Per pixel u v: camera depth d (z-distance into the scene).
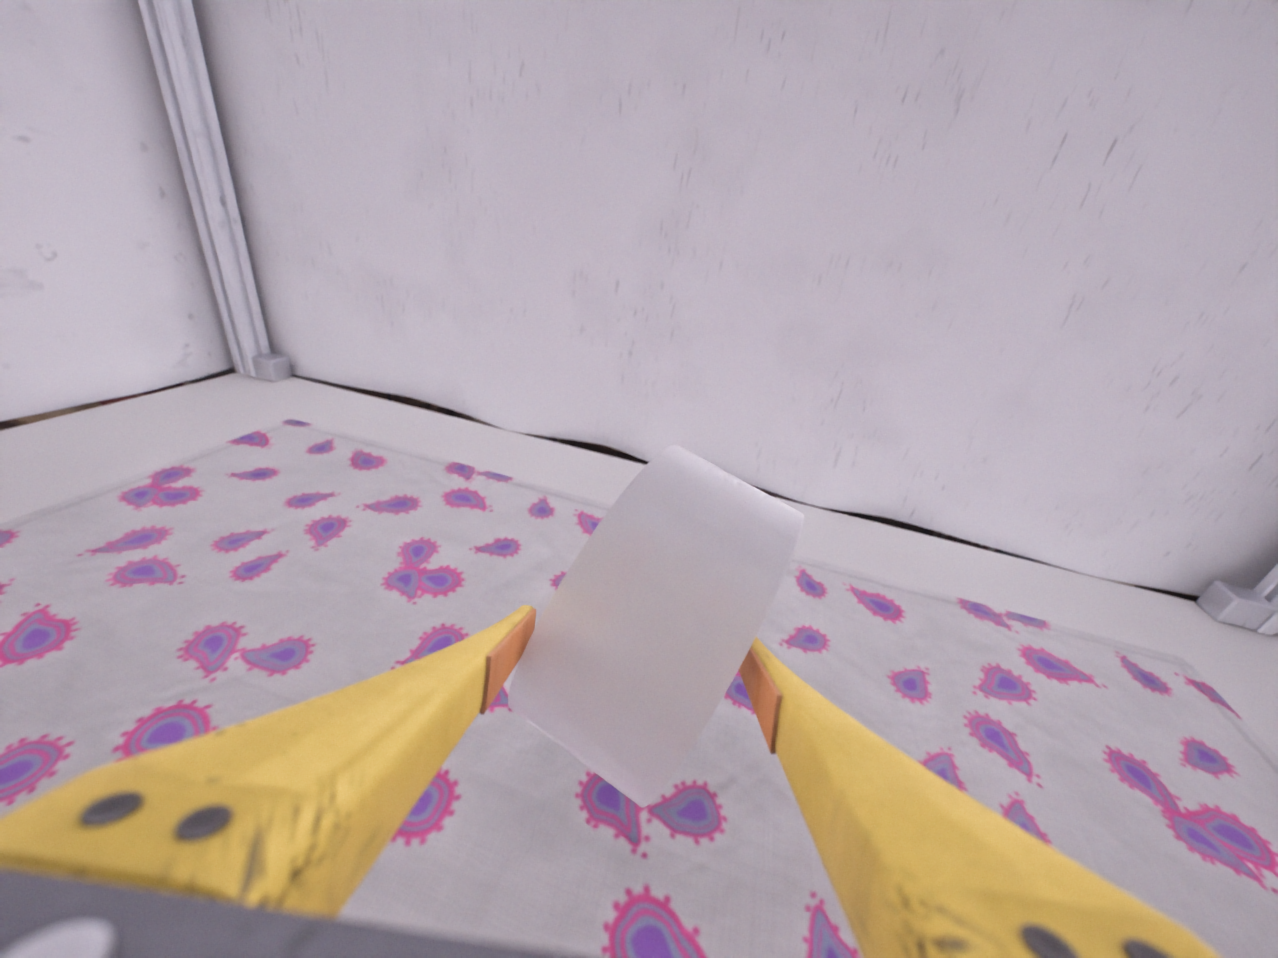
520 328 0.520
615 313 0.505
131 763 0.057
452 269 0.527
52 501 0.362
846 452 0.482
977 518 0.481
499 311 0.519
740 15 0.367
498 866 0.201
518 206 0.467
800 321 0.452
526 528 0.410
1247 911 0.224
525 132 0.439
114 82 0.459
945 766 0.268
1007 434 0.443
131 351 0.519
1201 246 0.353
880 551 0.453
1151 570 0.453
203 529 0.356
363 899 0.186
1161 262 0.363
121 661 0.258
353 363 0.615
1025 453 0.444
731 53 0.379
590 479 0.500
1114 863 0.235
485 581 0.347
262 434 0.490
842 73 0.370
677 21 0.388
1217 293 0.359
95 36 0.439
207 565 0.325
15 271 0.430
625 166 0.443
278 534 0.362
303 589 0.318
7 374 0.443
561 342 0.523
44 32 0.409
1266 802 0.275
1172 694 0.340
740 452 0.527
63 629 0.270
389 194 0.515
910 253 0.398
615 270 0.485
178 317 0.556
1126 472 0.422
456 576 0.348
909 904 0.052
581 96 0.421
